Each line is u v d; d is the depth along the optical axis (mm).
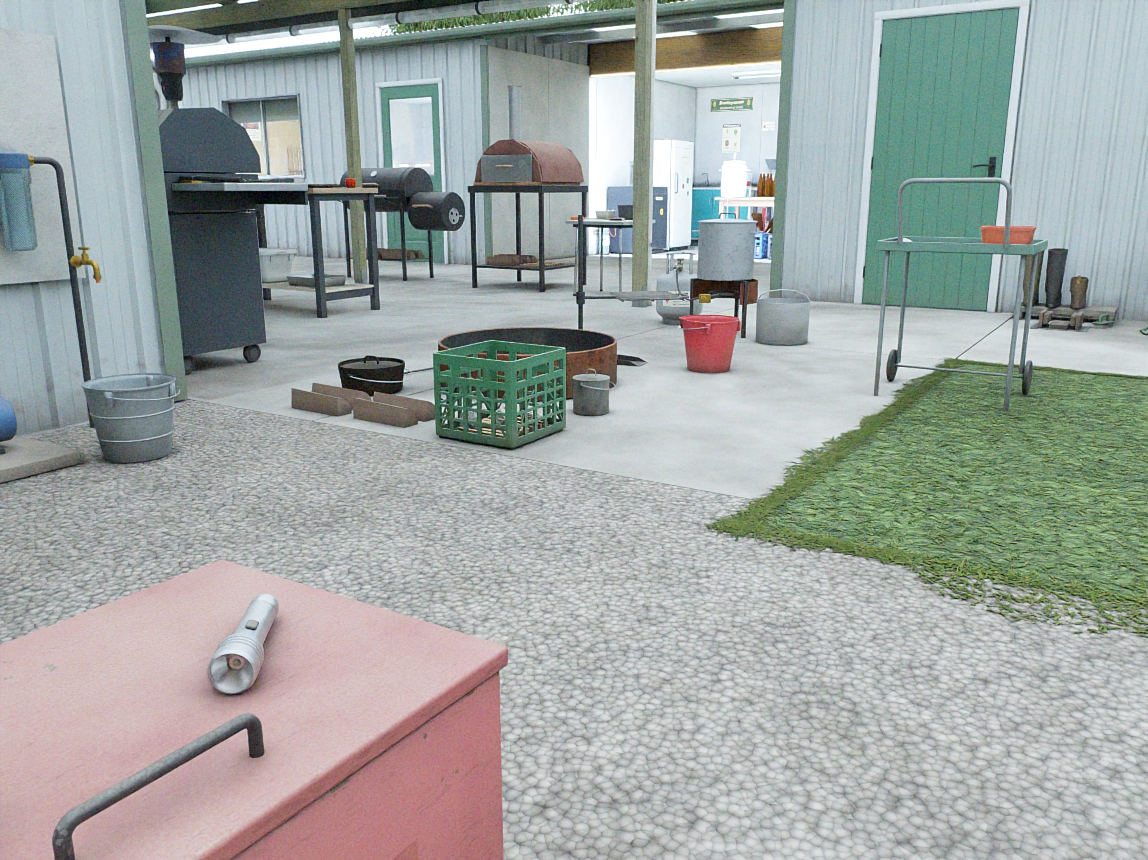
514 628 1943
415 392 4190
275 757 772
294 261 11761
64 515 2623
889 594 2102
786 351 5223
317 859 768
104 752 780
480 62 10474
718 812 1370
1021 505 2690
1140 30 6059
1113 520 2568
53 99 3386
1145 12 6028
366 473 3002
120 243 3717
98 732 809
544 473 2999
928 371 4646
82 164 3550
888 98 6918
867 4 6882
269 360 4978
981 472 2993
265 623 954
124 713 838
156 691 874
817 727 1585
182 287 4460
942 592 2106
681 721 1603
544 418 3391
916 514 2617
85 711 842
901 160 6960
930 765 1481
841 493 2797
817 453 3209
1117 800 1397
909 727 1585
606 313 6827
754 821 1350
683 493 2800
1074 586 2132
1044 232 6586
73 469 3052
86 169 3565
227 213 4617
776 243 7586
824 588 2134
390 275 9849
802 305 5372
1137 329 5995
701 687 1712
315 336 5785
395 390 4167
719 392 4179
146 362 3850
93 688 880
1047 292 6353
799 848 1295
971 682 1729
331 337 5746
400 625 1005
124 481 2926
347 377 4103
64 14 3425
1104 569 2239
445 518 2591
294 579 2189
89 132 3557
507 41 10707
